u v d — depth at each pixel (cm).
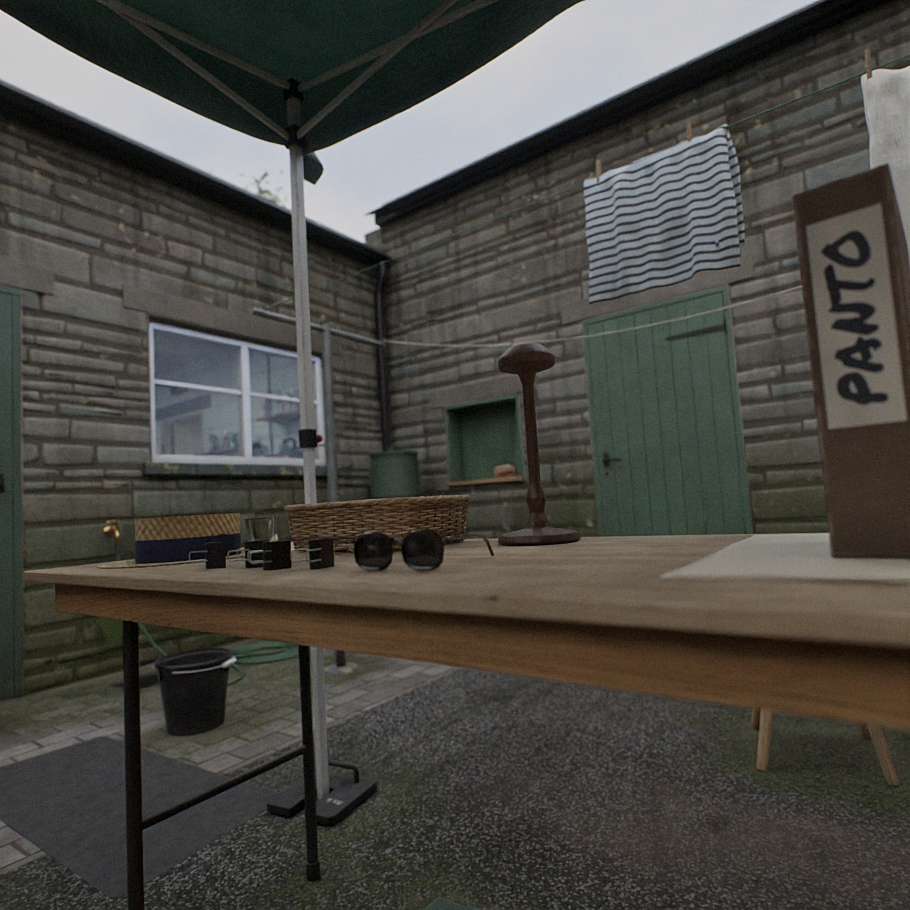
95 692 285.9
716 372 361.0
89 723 241.9
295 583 62.3
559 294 425.5
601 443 403.5
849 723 194.9
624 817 146.7
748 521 348.3
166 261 366.3
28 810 169.4
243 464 391.0
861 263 52.8
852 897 113.7
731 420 355.3
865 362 52.5
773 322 344.0
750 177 352.3
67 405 313.7
